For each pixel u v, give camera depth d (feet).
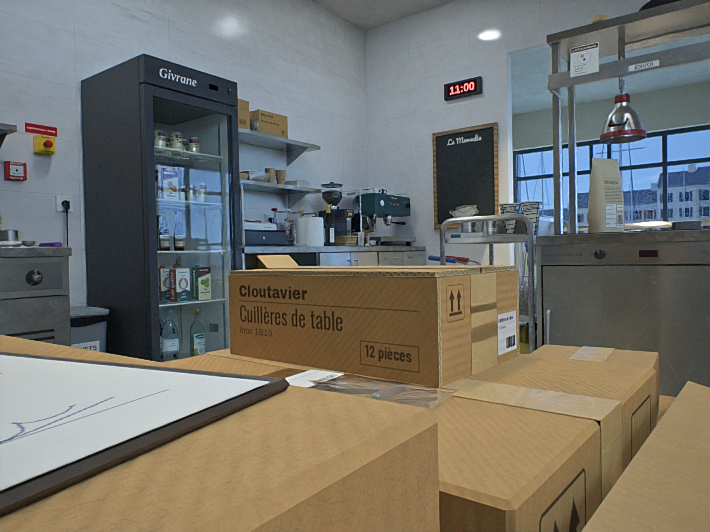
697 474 0.961
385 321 1.357
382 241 14.365
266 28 13.487
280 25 13.886
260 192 13.287
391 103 16.389
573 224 8.132
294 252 11.277
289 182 13.398
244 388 0.456
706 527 0.795
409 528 0.394
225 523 0.262
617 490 0.854
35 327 7.005
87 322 8.647
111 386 0.474
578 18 13.053
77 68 9.702
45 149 9.089
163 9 11.134
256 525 0.271
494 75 14.385
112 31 10.235
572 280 6.757
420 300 1.289
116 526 0.255
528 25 13.793
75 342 8.529
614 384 1.267
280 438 0.372
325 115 15.313
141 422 0.368
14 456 0.309
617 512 0.791
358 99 16.592
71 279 9.603
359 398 0.471
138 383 0.483
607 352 2.699
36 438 0.339
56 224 9.400
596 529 0.740
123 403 0.417
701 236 5.896
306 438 0.371
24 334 6.895
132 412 0.392
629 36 7.231
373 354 1.384
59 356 0.709
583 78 6.854
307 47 14.722
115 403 0.418
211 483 0.301
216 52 12.217
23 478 0.277
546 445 0.882
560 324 6.863
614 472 1.074
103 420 0.374
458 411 1.081
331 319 1.473
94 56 9.954
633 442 1.218
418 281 1.291
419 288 1.289
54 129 9.374
